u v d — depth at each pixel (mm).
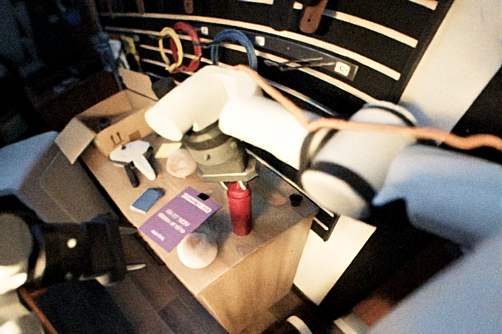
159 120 217
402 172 193
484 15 98
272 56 348
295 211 701
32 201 621
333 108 400
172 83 205
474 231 177
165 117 208
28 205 621
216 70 201
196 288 613
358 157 195
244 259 656
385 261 689
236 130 238
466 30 131
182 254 554
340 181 200
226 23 278
